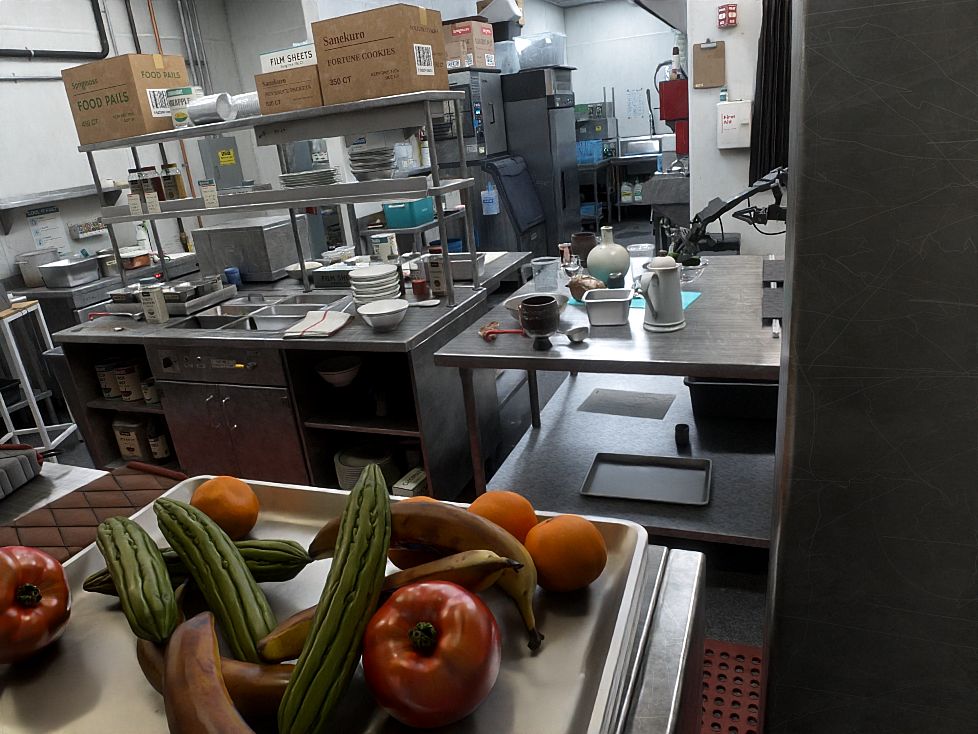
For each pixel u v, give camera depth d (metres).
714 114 4.954
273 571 0.494
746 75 4.779
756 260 3.052
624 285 2.743
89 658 0.464
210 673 0.372
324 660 0.371
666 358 1.989
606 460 2.714
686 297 2.574
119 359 3.214
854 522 0.346
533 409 3.043
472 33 5.895
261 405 2.684
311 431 2.724
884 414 0.321
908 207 0.286
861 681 0.378
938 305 0.295
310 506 0.614
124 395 3.109
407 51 2.348
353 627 0.387
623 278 2.729
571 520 0.469
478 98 6.010
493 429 3.069
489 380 3.001
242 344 2.585
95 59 4.971
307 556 0.502
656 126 10.086
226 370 2.688
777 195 2.188
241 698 0.384
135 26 5.276
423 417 2.436
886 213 0.290
